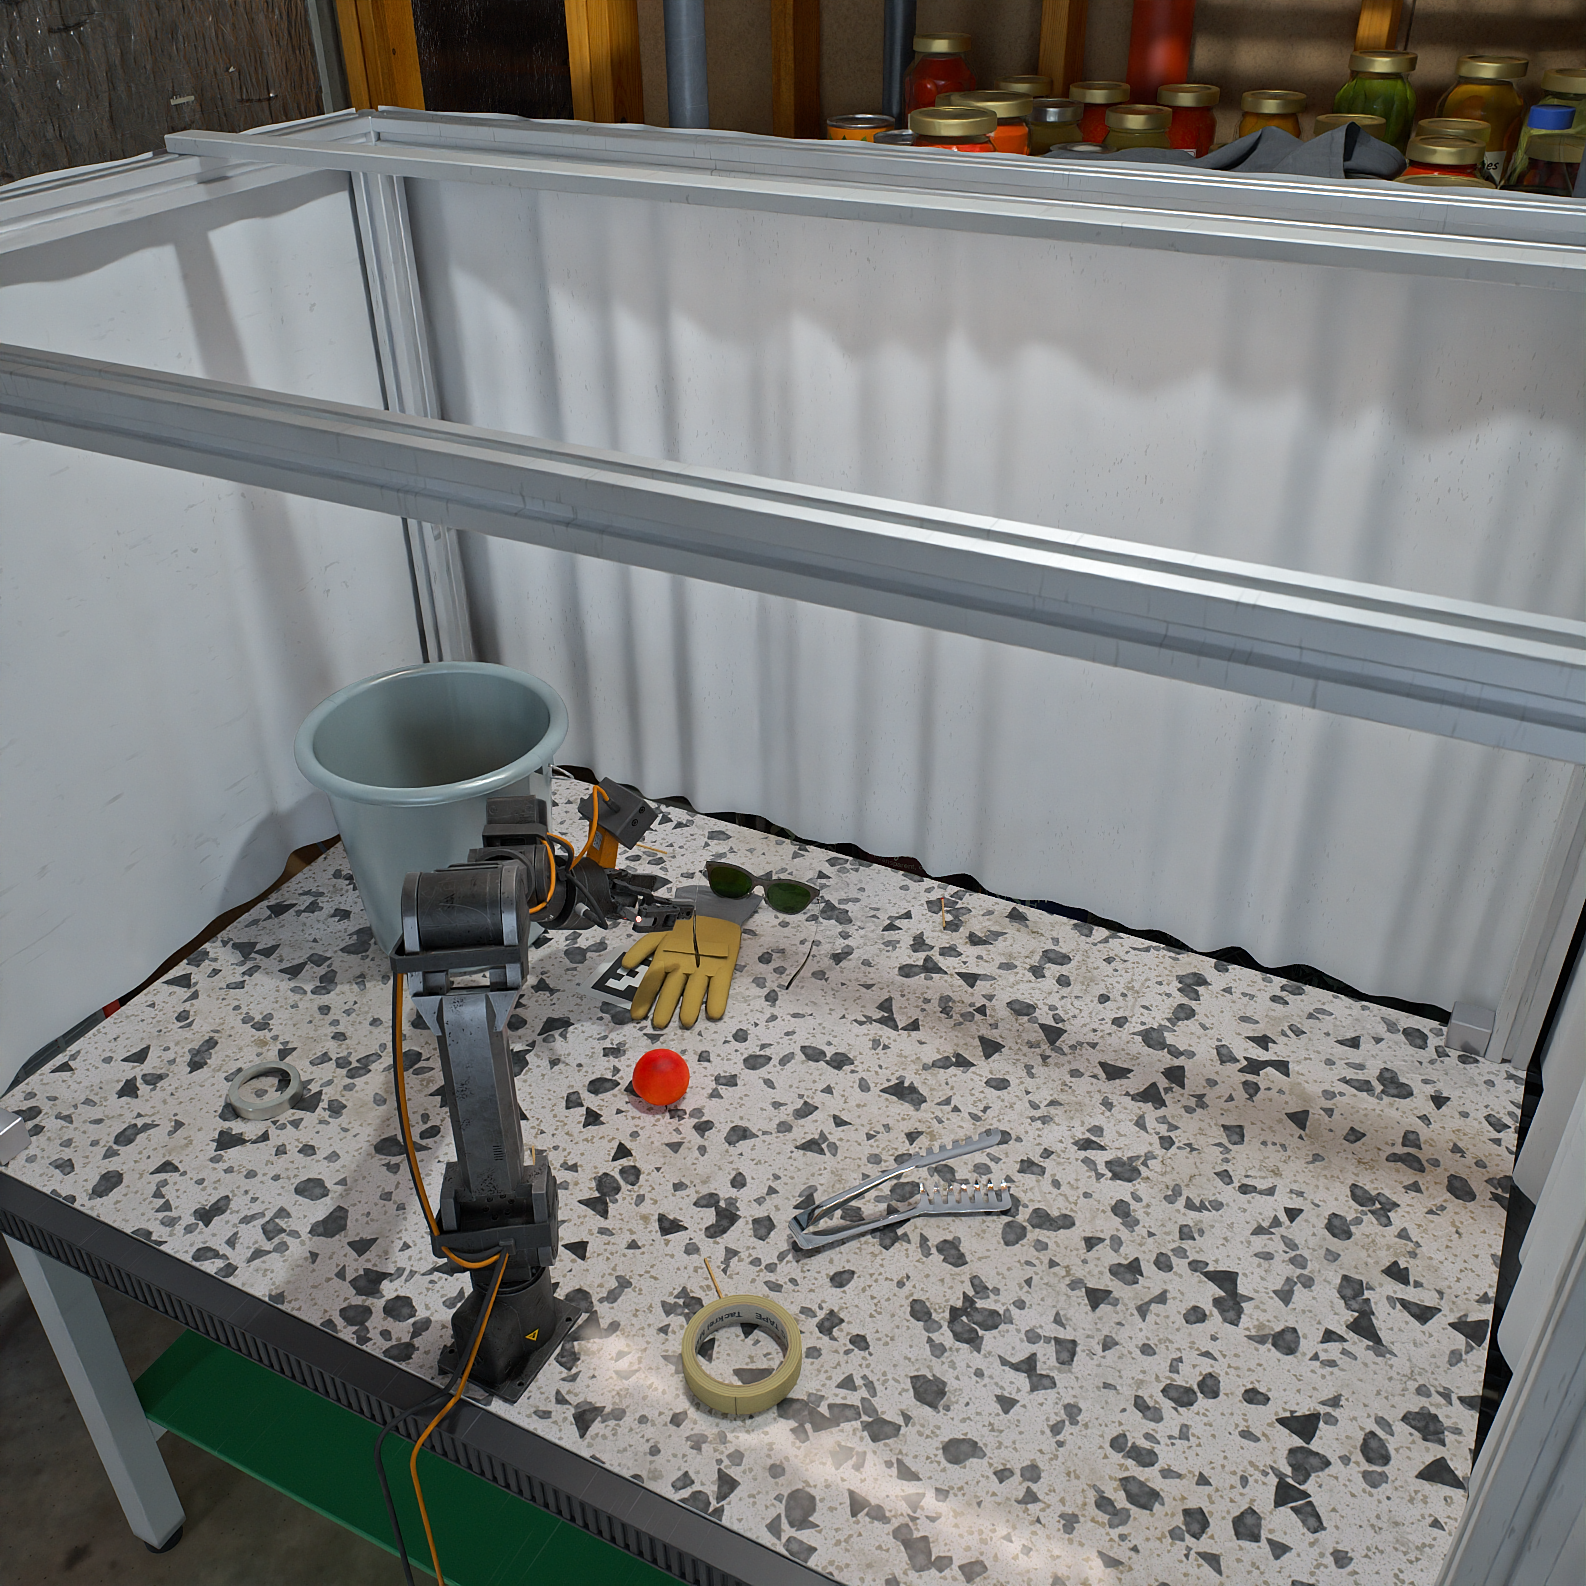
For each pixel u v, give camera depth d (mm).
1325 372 1342
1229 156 1442
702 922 1711
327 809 1884
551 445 742
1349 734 1509
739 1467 1168
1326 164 1344
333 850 1881
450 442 762
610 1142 1458
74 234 1319
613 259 1610
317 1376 1265
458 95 3699
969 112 1501
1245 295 1336
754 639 1797
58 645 1469
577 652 1937
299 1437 1713
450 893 1086
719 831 1905
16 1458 1953
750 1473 1164
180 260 1499
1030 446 1489
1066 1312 1285
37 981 1556
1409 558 1393
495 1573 1577
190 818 1692
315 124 1565
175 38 2933
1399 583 1410
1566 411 1262
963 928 1732
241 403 817
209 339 1554
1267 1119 1472
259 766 1763
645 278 1618
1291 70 1979
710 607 1788
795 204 1164
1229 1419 1197
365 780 1714
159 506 1550
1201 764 1588
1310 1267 1322
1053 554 624
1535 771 1429
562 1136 1466
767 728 1849
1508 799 1455
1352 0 1910
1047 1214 1376
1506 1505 753
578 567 1838
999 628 639
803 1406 1212
